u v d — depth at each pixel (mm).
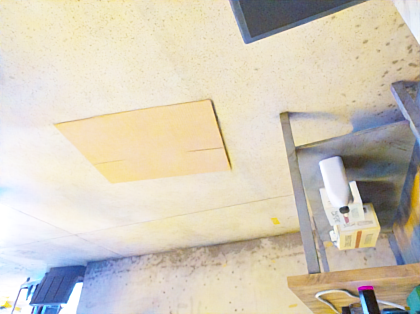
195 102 1437
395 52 1219
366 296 1018
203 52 1214
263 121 1570
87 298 3487
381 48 1202
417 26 715
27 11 1065
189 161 1869
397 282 990
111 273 3547
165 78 1325
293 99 1438
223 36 1154
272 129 1625
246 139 1697
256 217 2623
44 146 1735
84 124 1567
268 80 1339
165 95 1411
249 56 1232
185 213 2539
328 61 1254
